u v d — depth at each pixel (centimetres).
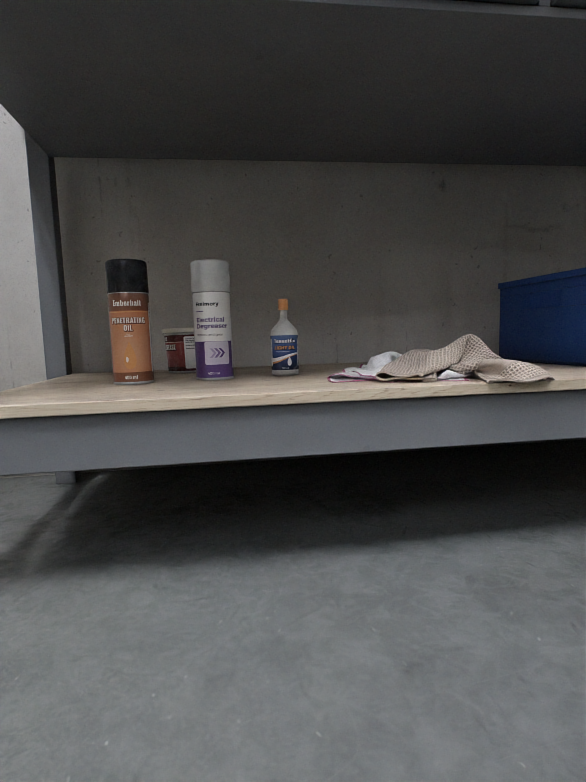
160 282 121.4
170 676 47.9
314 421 65.4
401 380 71.3
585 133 103.1
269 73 75.6
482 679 46.1
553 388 68.9
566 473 110.2
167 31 64.5
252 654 50.8
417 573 66.8
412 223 128.5
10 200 114.7
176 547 77.6
